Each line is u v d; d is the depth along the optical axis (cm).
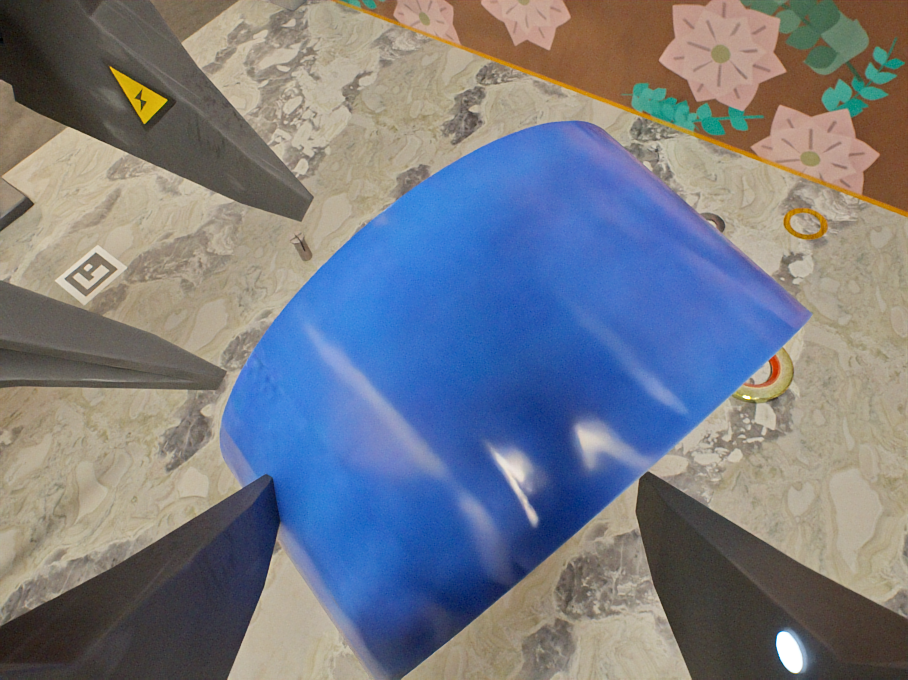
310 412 10.9
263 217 54.2
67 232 56.2
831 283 44.4
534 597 36.3
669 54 48.7
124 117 14.5
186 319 49.6
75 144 62.5
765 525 36.7
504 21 56.6
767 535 36.5
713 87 48.4
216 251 52.9
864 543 35.6
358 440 10.4
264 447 11.8
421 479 9.9
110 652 7.3
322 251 51.5
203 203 56.0
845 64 41.1
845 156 45.9
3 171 179.8
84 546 41.1
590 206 11.1
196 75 13.6
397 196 53.6
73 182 59.6
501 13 56.1
